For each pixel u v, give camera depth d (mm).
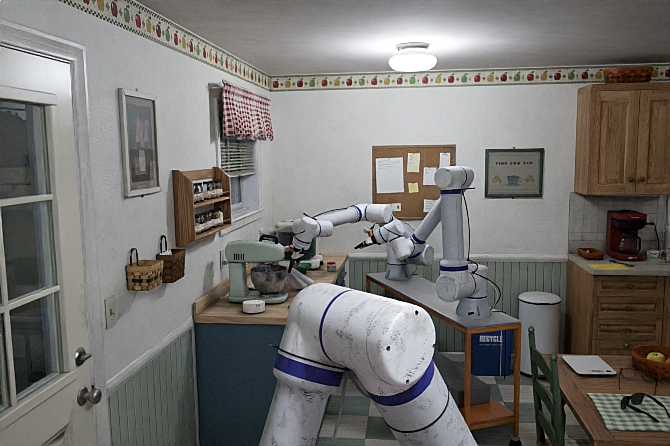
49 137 1809
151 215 2531
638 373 2549
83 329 1998
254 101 3926
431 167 4629
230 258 3244
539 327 4357
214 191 3165
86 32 2014
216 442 3100
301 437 1022
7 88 1600
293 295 3410
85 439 2012
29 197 1719
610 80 4183
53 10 1826
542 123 4493
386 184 4689
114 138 2209
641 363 2516
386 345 891
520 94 4487
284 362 1039
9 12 1623
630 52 3835
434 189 4647
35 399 1723
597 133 4146
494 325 3212
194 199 2783
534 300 4358
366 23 2856
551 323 4352
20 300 1680
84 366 2005
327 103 4678
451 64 4263
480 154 4579
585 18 2812
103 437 2108
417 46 3378
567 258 4584
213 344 3033
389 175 4677
